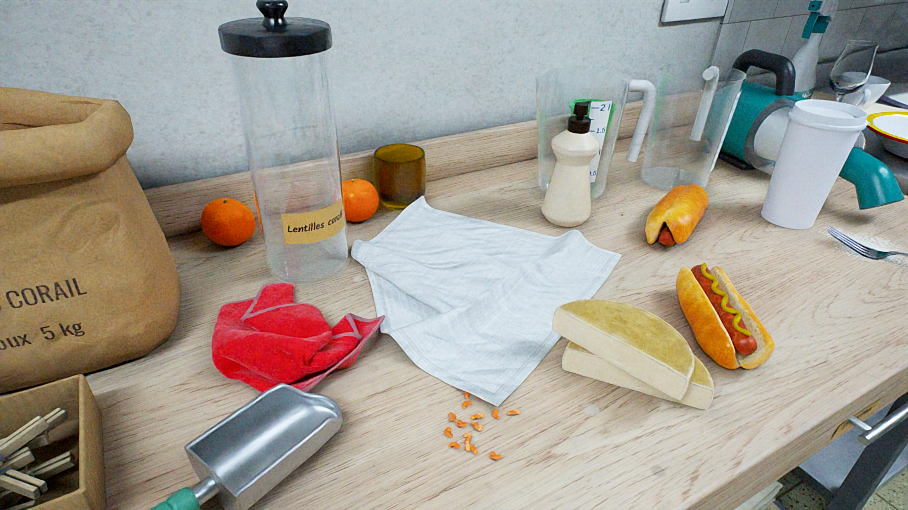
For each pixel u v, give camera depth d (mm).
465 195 893
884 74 1542
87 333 502
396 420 496
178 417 495
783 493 1435
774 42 1264
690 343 594
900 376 580
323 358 516
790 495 1431
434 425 492
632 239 782
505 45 918
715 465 463
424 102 892
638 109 1110
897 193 799
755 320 554
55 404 470
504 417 502
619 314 544
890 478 1255
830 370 563
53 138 411
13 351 483
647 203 880
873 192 808
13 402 451
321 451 467
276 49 521
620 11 1006
